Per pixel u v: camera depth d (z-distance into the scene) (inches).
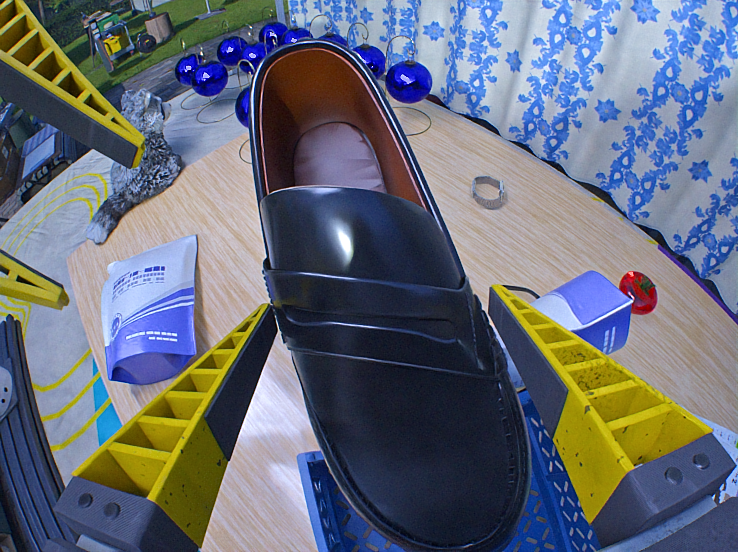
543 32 19.52
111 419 15.07
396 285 4.54
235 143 28.15
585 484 2.52
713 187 16.33
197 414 3.14
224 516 12.86
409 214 4.55
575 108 22.29
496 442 5.26
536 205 23.76
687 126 15.33
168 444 3.11
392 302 4.59
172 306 16.61
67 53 222.99
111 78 128.80
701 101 13.42
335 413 5.75
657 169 19.23
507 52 23.59
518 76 23.53
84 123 2.90
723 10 8.26
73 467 13.03
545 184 25.12
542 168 26.25
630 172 21.95
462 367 4.92
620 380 3.09
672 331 17.80
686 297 19.22
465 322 4.80
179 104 33.99
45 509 9.95
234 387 3.96
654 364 16.66
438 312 4.68
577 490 2.65
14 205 78.39
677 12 11.30
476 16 22.36
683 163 17.32
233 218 23.02
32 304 18.99
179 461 2.56
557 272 20.48
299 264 4.66
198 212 23.47
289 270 4.76
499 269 20.60
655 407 2.45
